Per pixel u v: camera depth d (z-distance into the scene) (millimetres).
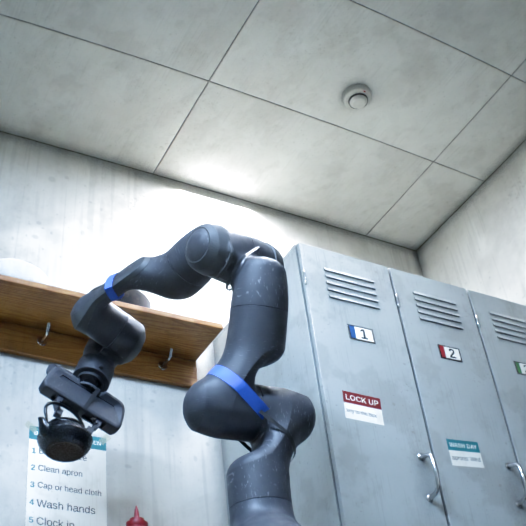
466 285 2948
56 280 2296
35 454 1926
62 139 2608
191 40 2355
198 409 1377
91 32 2288
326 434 1773
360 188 2951
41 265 2302
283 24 2343
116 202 2612
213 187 2868
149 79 2454
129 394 2181
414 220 3127
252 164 2798
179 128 2632
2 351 2054
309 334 1944
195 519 2036
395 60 2490
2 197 2382
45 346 2119
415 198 3024
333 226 3123
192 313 2480
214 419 1378
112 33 2301
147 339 2234
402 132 2745
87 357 1794
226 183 2859
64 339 2164
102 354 1808
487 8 2353
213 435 1401
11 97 2441
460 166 2908
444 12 2355
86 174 2623
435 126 2736
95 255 2429
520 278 2695
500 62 2529
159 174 2788
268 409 1415
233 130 2662
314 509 1732
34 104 2476
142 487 2020
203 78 2475
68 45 2314
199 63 2427
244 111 2601
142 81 2457
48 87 2430
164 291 1693
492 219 2900
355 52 2452
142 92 2492
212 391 1390
